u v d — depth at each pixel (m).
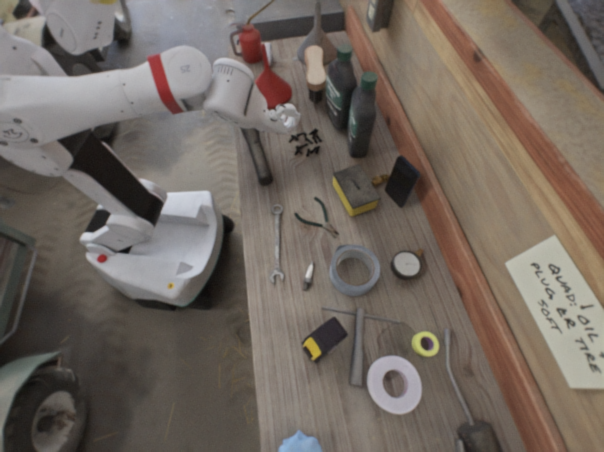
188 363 1.421
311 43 1.020
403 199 0.728
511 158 0.470
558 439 0.453
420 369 0.585
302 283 0.676
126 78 0.482
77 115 0.481
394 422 0.545
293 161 0.847
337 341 0.540
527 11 2.774
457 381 0.573
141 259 1.280
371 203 0.727
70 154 0.743
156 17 2.931
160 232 1.429
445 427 0.539
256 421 1.300
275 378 0.586
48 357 1.151
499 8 0.551
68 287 1.622
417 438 0.532
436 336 0.613
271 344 0.616
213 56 2.589
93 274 1.654
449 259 0.668
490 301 0.556
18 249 1.317
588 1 1.409
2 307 1.201
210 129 2.163
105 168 0.873
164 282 1.227
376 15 0.786
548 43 1.074
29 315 1.555
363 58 1.002
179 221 1.434
